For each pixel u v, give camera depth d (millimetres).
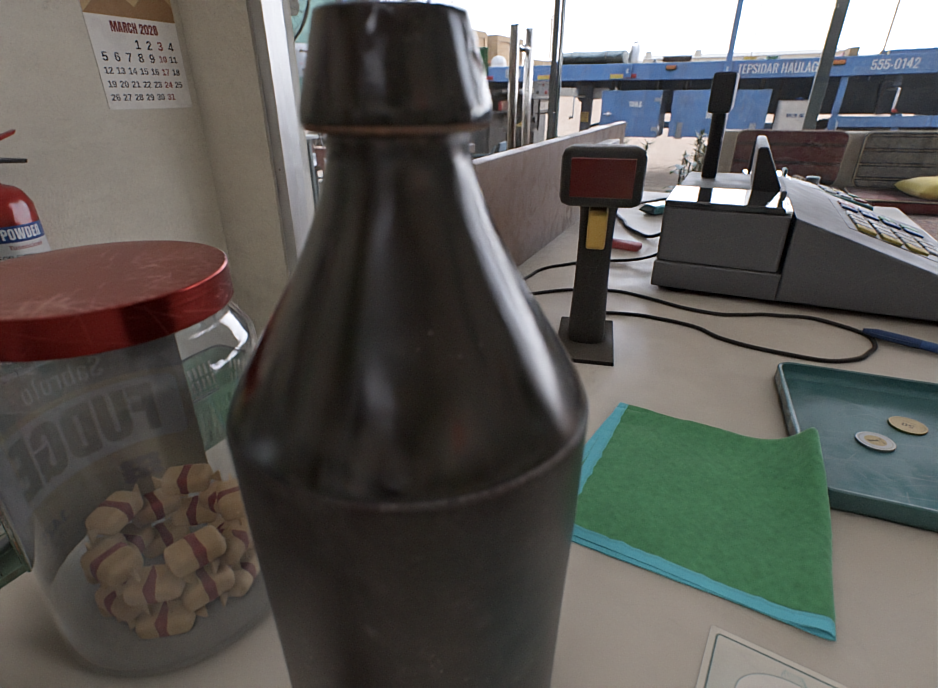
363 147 107
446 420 107
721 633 255
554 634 161
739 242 621
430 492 106
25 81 1463
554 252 847
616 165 416
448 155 111
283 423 112
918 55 5171
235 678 238
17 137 1468
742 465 362
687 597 274
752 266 624
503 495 110
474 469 108
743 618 263
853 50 5423
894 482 347
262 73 1772
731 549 296
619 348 536
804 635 255
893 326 580
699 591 277
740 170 3960
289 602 131
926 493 338
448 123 103
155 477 290
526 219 771
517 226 742
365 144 106
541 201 817
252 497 121
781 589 273
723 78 732
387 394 107
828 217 651
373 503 106
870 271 575
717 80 736
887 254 565
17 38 1433
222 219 2100
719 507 326
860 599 273
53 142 1544
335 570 115
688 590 278
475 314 113
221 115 1898
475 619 124
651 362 508
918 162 3521
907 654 248
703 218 627
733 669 239
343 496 106
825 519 306
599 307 516
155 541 290
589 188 428
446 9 100
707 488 341
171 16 1779
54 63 1514
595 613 266
